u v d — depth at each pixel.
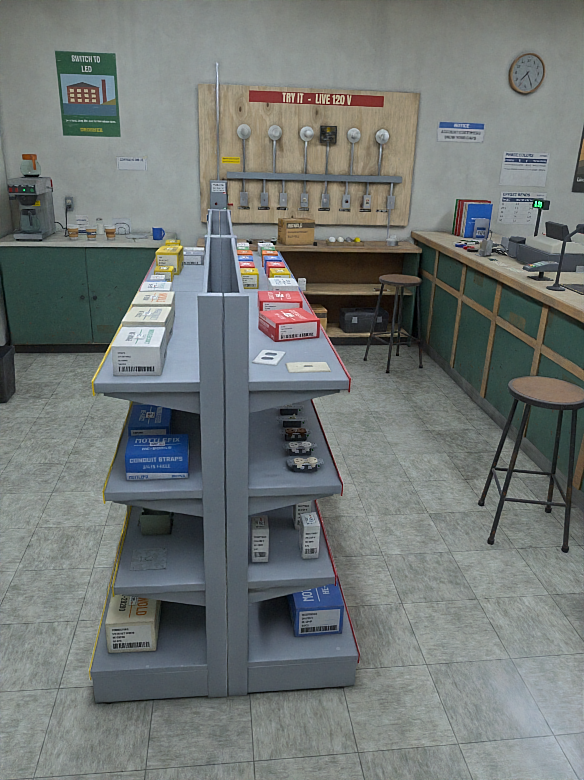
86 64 4.712
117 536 2.735
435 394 4.427
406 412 4.112
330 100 4.968
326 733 1.849
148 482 1.693
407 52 4.934
